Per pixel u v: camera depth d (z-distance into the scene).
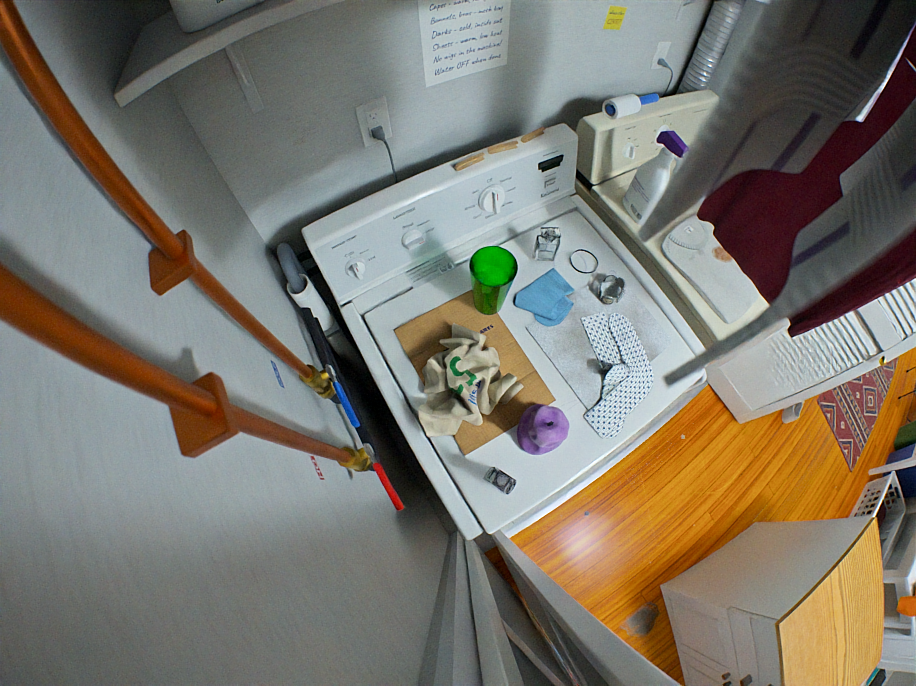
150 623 0.084
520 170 0.819
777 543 1.040
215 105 0.508
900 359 1.686
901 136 0.068
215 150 0.581
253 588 0.167
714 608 0.904
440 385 0.715
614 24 0.766
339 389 0.522
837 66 0.071
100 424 0.120
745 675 0.676
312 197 0.828
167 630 0.089
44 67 0.074
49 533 0.063
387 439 1.360
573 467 0.688
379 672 0.220
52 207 0.121
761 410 1.400
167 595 0.103
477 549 1.237
